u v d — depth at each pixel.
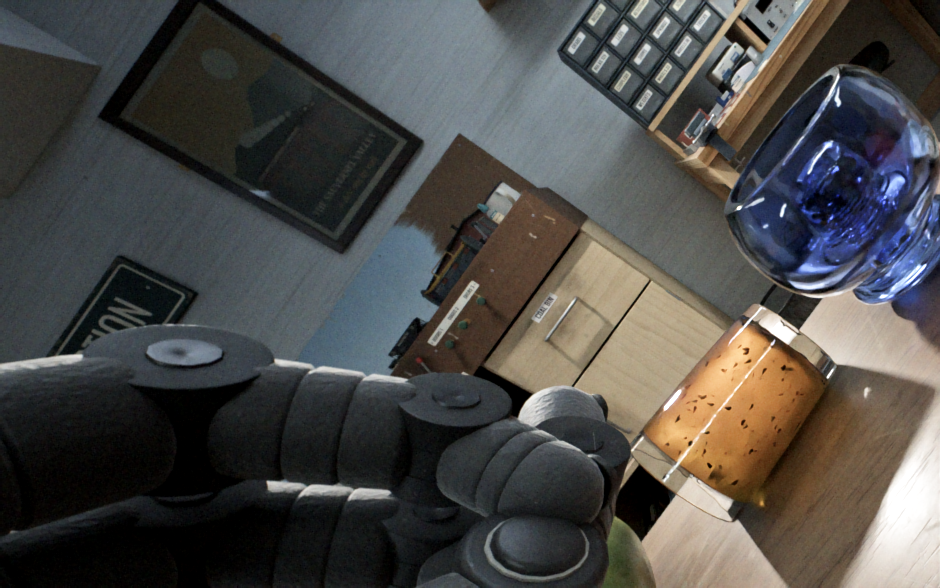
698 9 1.820
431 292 1.687
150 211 1.799
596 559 0.122
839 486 0.319
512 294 1.637
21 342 1.784
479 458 0.123
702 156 1.631
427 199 2.015
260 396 0.111
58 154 1.700
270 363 0.116
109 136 1.725
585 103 2.100
